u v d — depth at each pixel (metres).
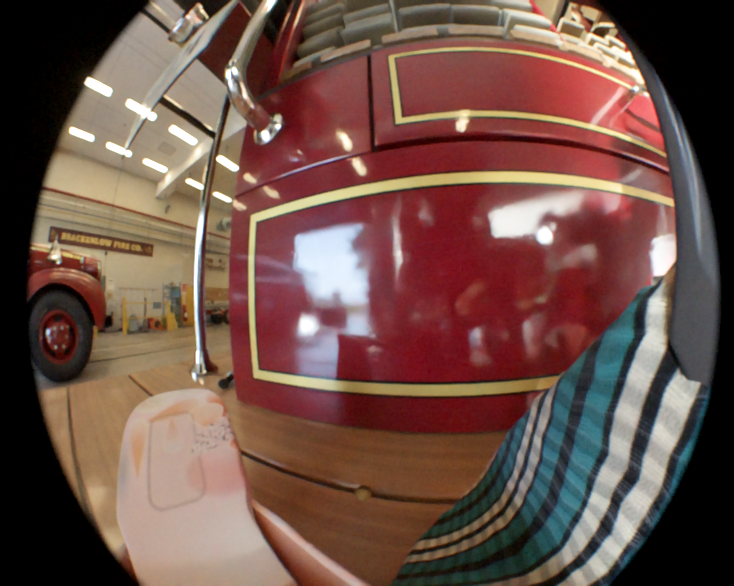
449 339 0.156
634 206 0.105
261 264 0.203
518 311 0.142
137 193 5.208
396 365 0.166
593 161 0.118
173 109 0.199
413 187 0.163
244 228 0.211
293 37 0.234
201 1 0.113
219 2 0.137
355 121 0.178
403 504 0.092
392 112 0.164
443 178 0.157
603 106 0.103
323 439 0.158
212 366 0.306
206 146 5.004
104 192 3.658
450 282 0.156
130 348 2.500
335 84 0.185
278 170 0.200
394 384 0.166
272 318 0.198
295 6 0.234
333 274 0.181
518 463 0.055
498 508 0.053
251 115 0.168
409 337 0.164
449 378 0.156
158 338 3.860
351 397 0.176
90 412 0.089
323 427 0.176
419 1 0.223
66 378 0.656
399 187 0.166
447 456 0.129
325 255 0.183
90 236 3.352
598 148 0.114
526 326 0.140
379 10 0.230
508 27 0.195
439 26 0.191
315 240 0.186
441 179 0.157
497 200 0.146
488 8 0.181
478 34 0.155
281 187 0.198
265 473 0.111
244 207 0.212
